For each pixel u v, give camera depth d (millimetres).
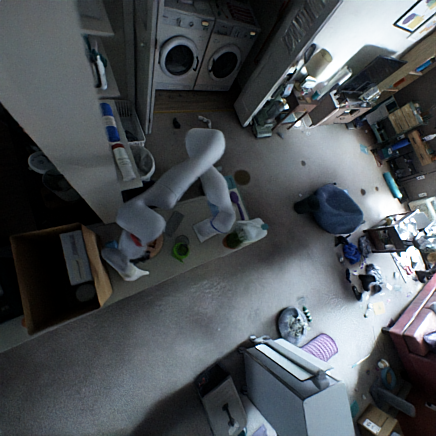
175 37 1804
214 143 509
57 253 852
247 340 2046
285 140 3070
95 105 275
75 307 798
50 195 968
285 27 1807
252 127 2840
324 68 2188
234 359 1945
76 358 1474
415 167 4049
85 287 777
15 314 551
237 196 1397
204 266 2049
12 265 629
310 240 2767
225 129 2621
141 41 1275
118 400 1514
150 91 1595
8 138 1630
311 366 1389
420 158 3801
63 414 1376
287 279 2442
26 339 751
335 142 3639
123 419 1499
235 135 2668
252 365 1759
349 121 3754
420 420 2389
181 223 1112
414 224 3267
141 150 1693
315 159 3266
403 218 3171
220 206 799
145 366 1636
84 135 324
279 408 1420
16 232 1508
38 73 210
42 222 952
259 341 1935
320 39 2081
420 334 2575
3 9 157
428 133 3755
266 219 2536
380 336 2877
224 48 2071
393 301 3201
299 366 1420
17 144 987
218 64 2544
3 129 1631
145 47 1331
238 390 1890
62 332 1477
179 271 1044
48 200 960
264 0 2117
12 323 746
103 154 394
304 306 2413
